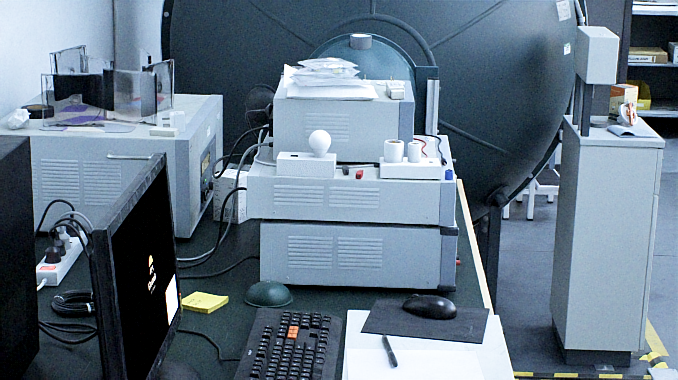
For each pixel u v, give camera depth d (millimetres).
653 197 3849
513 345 4168
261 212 2431
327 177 2409
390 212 2418
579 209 3864
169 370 2019
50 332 2171
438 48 3738
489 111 3863
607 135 3856
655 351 4143
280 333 2159
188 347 2169
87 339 2137
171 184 2729
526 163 4160
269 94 3811
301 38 3749
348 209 2421
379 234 2436
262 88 3824
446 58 3750
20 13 3243
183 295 2428
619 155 3813
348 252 2447
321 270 2461
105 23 4250
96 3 4106
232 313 2337
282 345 2113
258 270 2588
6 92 3143
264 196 2422
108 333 1713
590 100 3798
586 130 3824
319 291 2470
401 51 3123
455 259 2444
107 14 4277
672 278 4897
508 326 4340
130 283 1814
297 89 2454
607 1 6296
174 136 2719
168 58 4485
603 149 3810
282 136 2493
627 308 3946
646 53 7410
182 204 2739
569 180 4002
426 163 2422
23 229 1986
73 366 2075
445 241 2434
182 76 4151
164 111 3001
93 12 4067
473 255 2733
